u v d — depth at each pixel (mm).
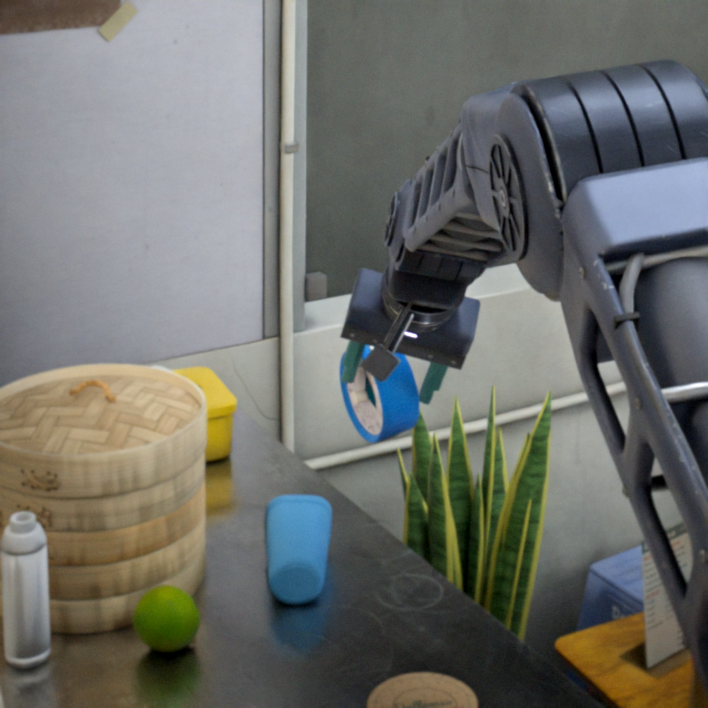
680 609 692
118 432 1437
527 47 3371
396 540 1616
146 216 1978
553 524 2479
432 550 2085
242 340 2094
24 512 1369
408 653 1423
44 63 1863
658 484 747
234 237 2054
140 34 1922
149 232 1985
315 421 2187
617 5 3484
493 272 2403
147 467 1419
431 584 1538
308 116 3110
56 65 1872
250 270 2078
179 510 1461
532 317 2364
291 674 1386
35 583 1361
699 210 775
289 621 1466
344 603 1499
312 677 1383
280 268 2093
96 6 1882
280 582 1480
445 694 1353
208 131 2001
